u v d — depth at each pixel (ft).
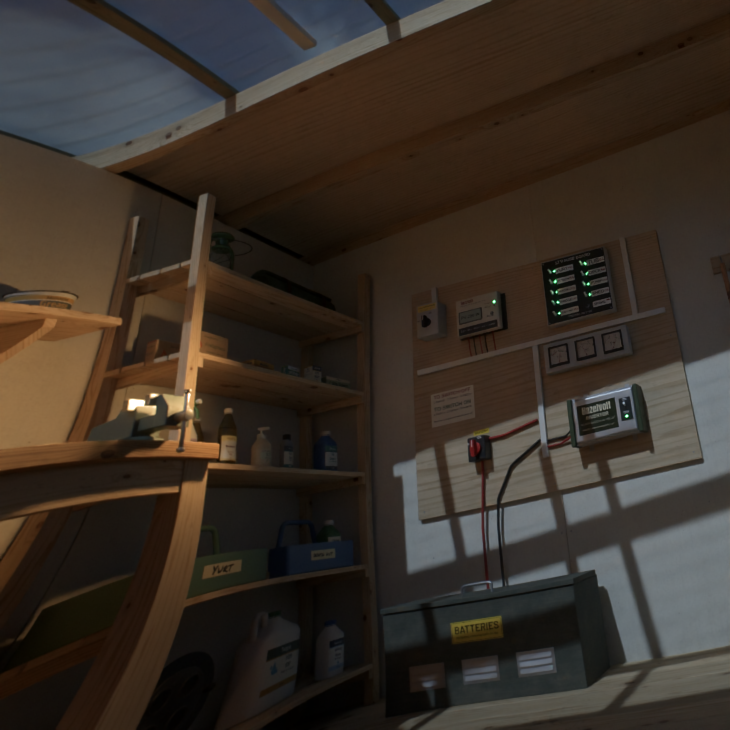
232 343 8.273
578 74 8.412
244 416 8.146
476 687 6.589
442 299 9.555
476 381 8.939
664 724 4.774
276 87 6.951
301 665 7.828
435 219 10.207
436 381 9.074
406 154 8.549
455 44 7.399
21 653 5.702
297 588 8.196
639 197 9.549
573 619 6.655
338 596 8.281
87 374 6.435
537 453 8.370
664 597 7.466
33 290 5.900
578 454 8.247
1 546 5.851
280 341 9.196
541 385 8.666
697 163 9.548
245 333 8.552
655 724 4.817
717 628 7.224
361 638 8.012
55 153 6.773
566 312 8.852
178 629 6.739
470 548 8.161
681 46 8.212
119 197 7.184
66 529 6.118
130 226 7.164
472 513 8.325
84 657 5.483
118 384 6.506
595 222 9.553
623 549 7.763
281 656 6.784
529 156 9.801
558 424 8.452
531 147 9.606
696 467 7.929
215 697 6.998
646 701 5.505
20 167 6.513
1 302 5.540
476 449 8.344
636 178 9.685
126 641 4.779
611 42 8.092
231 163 8.016
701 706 5.046
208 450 5.388
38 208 6.500
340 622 8.146
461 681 6.642
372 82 7.549
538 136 9.410
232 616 7.241
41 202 6.535
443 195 10.104
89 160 7.196
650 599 7.490
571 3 7.345
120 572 6.382
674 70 8.941
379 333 9.645
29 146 6.629
